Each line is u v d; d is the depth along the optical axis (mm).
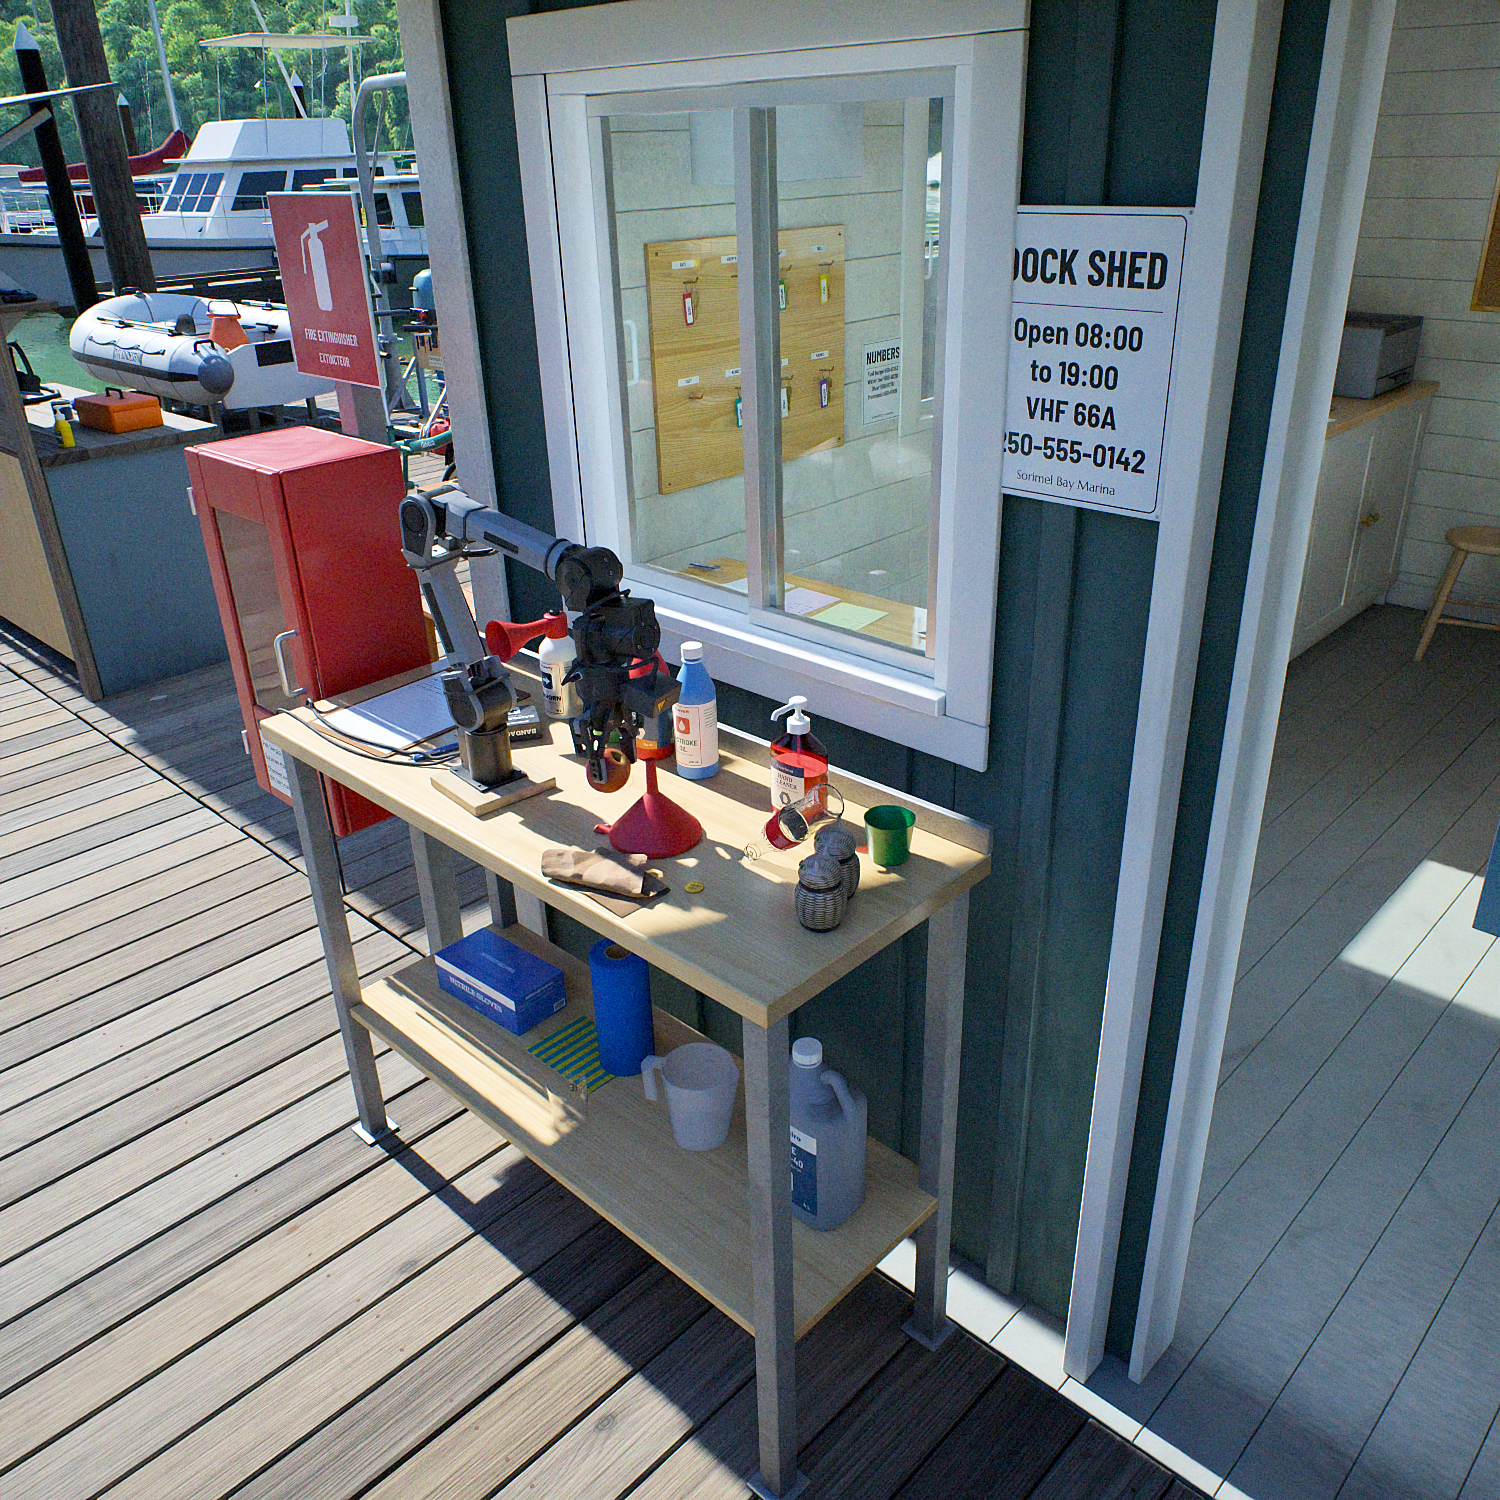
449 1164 2480
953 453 1654
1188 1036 1702
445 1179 2444
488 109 2090
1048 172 1455
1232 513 1439
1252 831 1631
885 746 1919
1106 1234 1869
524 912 2860
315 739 2097
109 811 3867
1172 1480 1866
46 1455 1941
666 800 1742
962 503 1654
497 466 2412
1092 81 1366
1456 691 4385
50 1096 2692
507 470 2394
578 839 1769
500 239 2180
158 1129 2591
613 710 1706
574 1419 1974
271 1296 2206
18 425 4213
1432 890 3257
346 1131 2571
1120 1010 1692
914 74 1534
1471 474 4838
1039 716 1700
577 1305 2169
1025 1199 2068
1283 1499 1823
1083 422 1502
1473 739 4042
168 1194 2428
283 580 2200
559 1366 2061
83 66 9459
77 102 9566
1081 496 1537
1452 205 4585
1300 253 1276
